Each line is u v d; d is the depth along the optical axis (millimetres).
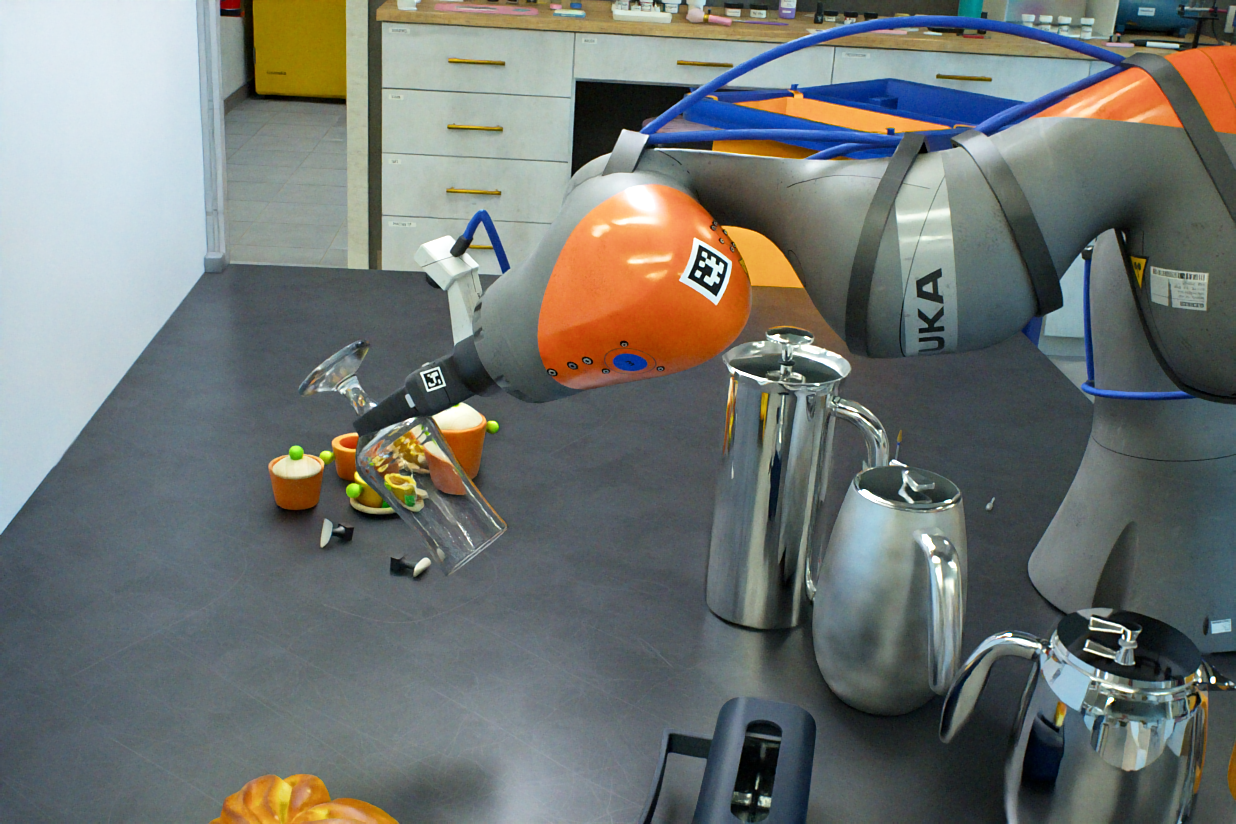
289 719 1153
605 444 1722
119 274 1807
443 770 1101
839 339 2152
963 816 1084
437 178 4168
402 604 1336
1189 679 927
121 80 1784
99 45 1687
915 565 1135
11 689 1170
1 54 1374
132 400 1768
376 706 1177
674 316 922
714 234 939
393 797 1067
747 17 4334
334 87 7850
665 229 922
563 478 1622
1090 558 1371
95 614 1288
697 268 915
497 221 4221
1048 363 2102
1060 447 1795
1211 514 1315
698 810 966
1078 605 1374
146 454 1620
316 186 6051
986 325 919
